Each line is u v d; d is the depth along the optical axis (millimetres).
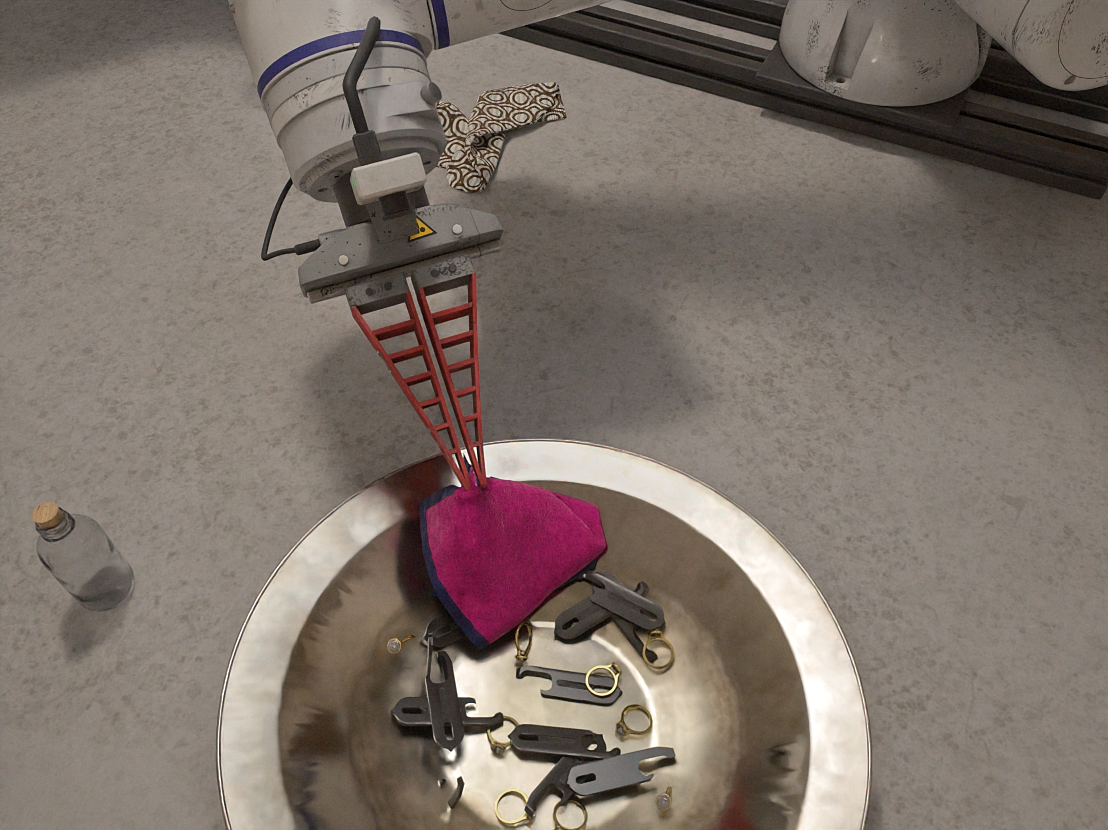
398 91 537
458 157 933
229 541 695
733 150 953
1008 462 729
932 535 692
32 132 980
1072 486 715
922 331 808
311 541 598
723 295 835
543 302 833
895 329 810
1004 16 694
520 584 601
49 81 1031
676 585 623
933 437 743
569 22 1024
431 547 587
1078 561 678
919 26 868
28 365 796
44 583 676
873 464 729
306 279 543
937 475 722
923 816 578
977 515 701
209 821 580
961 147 926
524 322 819
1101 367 783
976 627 650
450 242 558
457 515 569
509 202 911
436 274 560
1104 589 666
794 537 692
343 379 784
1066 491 713
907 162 939
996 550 684
